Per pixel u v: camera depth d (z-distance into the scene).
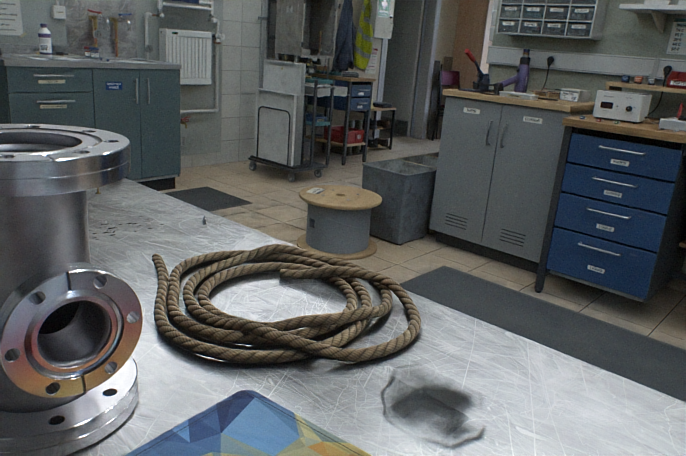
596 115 2.704
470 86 7.385
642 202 2.515
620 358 2.321
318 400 0.401
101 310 0.314
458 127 3.254
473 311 2.635
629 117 2.616
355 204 3.092
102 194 0.839
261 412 0.380
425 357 0.468
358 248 3.210
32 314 0.279
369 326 0.511
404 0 7.216
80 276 0.289
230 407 0.382
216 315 0.486
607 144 2.569
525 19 3.219
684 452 0.377
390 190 3.372
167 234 0.699
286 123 4.639
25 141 0.351
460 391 0.424
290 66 4.558
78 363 0.305
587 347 2.387
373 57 6.353
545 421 0.398
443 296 2.769
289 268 0.607
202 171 4.854
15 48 3.711
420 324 0.507
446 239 3.508
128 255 0.626
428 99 7.319
